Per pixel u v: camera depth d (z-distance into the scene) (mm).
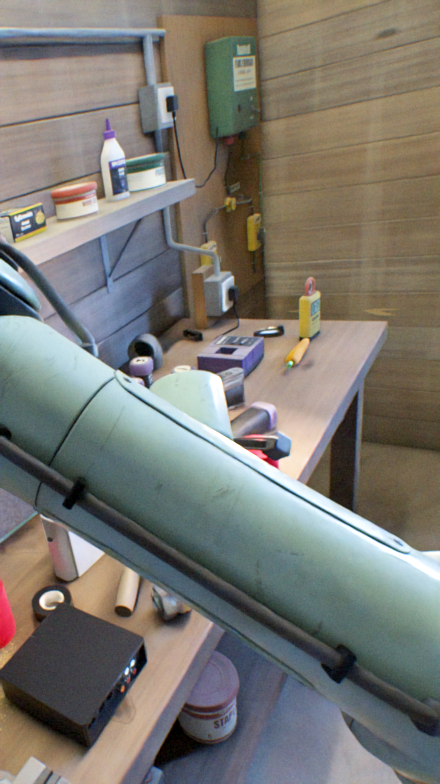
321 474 2412
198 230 1872
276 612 207
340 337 1483
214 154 1889
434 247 2059
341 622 203
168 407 224
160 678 684
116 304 1576
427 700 199
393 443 2484
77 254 1406
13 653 765
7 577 906
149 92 1499
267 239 2405
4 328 215
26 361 212
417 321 2204
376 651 202
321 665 206
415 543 1956
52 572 894
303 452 1048
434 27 1788
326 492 2298
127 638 696
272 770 1393
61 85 1276
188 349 1630
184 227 1791
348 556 206
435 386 2275
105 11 1365
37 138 1238
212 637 748
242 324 1723
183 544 210
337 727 1453
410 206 2045
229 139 1845
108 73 1406
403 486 2234
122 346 1630
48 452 212
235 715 1243
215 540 208
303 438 1090
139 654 707
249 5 1991
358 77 1961
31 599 850
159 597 746
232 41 1696
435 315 2157
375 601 202
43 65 1222
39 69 1214
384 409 2439
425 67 1844
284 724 1488
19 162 1204
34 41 1192
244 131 2056
